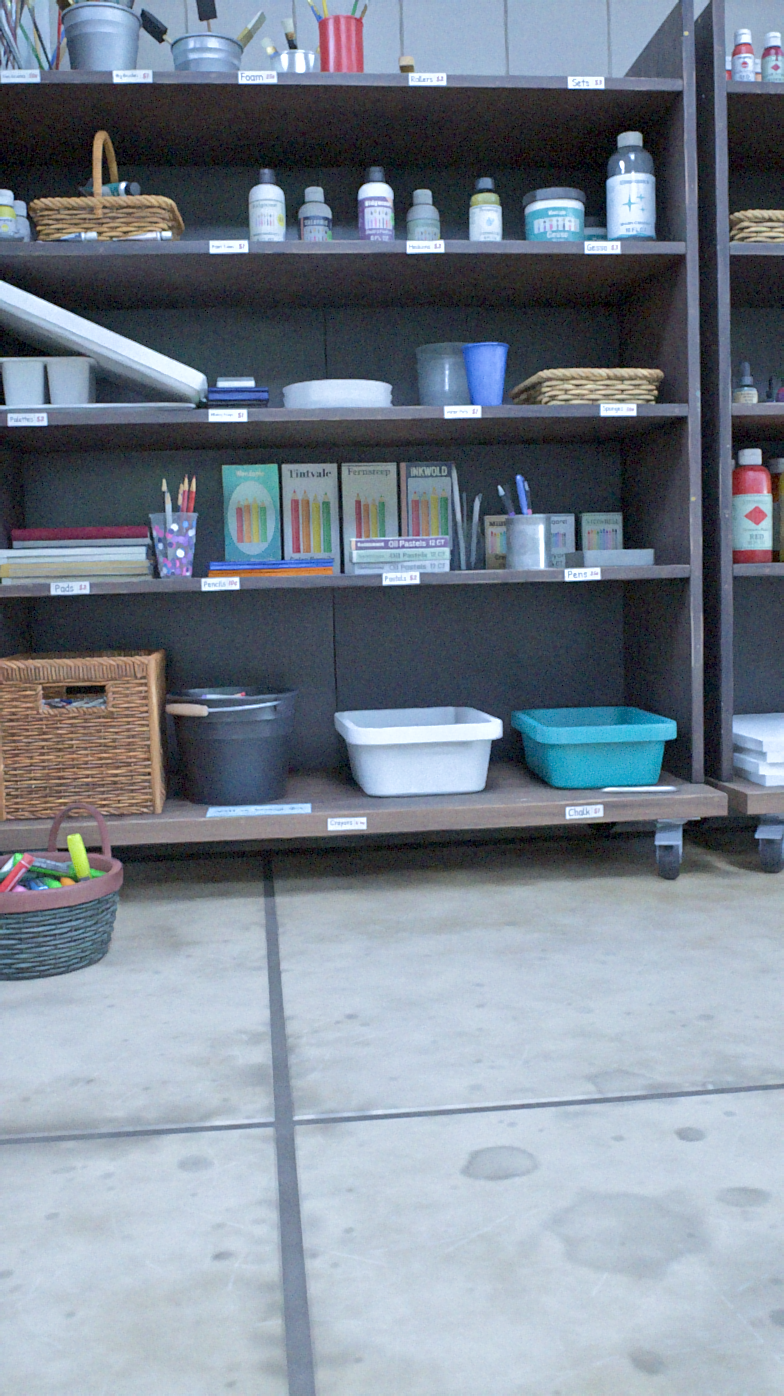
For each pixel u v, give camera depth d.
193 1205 0.916
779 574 1.944
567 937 1.595
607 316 2.240
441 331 2.211
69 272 1.891
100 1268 0.831
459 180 2.192
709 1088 1.107
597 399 1.942
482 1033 1.259
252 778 1.882
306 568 1.919
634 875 1.925
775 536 2.175
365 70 2.194
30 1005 1.383
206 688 2.219
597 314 2.238
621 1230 0.862
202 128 1.967
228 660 2.219
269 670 2.228
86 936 1.499
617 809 1.841
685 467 1.931
